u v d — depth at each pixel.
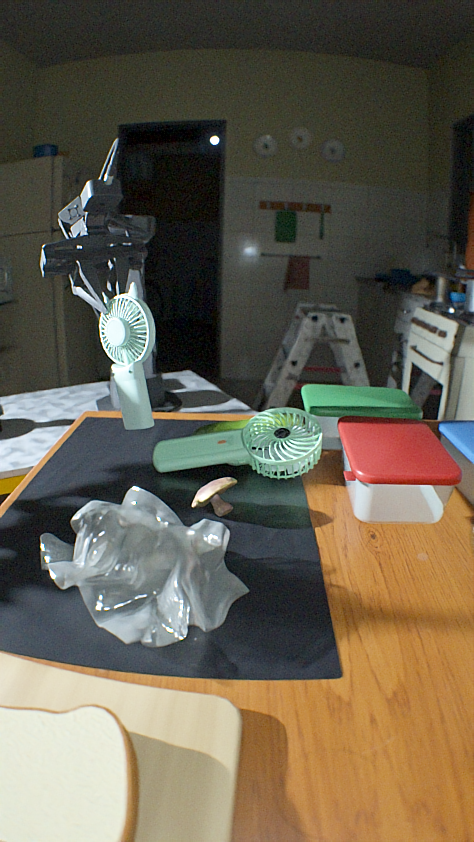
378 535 0.469
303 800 0.201
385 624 0.345
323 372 3.739
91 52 2.595
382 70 2.772
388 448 0.515
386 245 3.338
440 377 1.628
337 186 3.171
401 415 0.632
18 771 0.170
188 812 0.182
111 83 2.824
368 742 0.239
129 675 0.290
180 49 2.715
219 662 0.308
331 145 3.039
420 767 0.215
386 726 0.250
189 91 2.877
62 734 0.200
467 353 1.481
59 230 2.423
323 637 0.334
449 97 2.483
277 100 2.910
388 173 3.117
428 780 0.205
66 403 1.093
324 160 3.095
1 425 0.945
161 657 0.309
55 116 2.909
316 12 2.077
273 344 3.654
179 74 2.816
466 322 1.536
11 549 0.413
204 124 3.006
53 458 0.614
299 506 0.523
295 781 0.214
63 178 2.218
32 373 2.621
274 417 0.624
